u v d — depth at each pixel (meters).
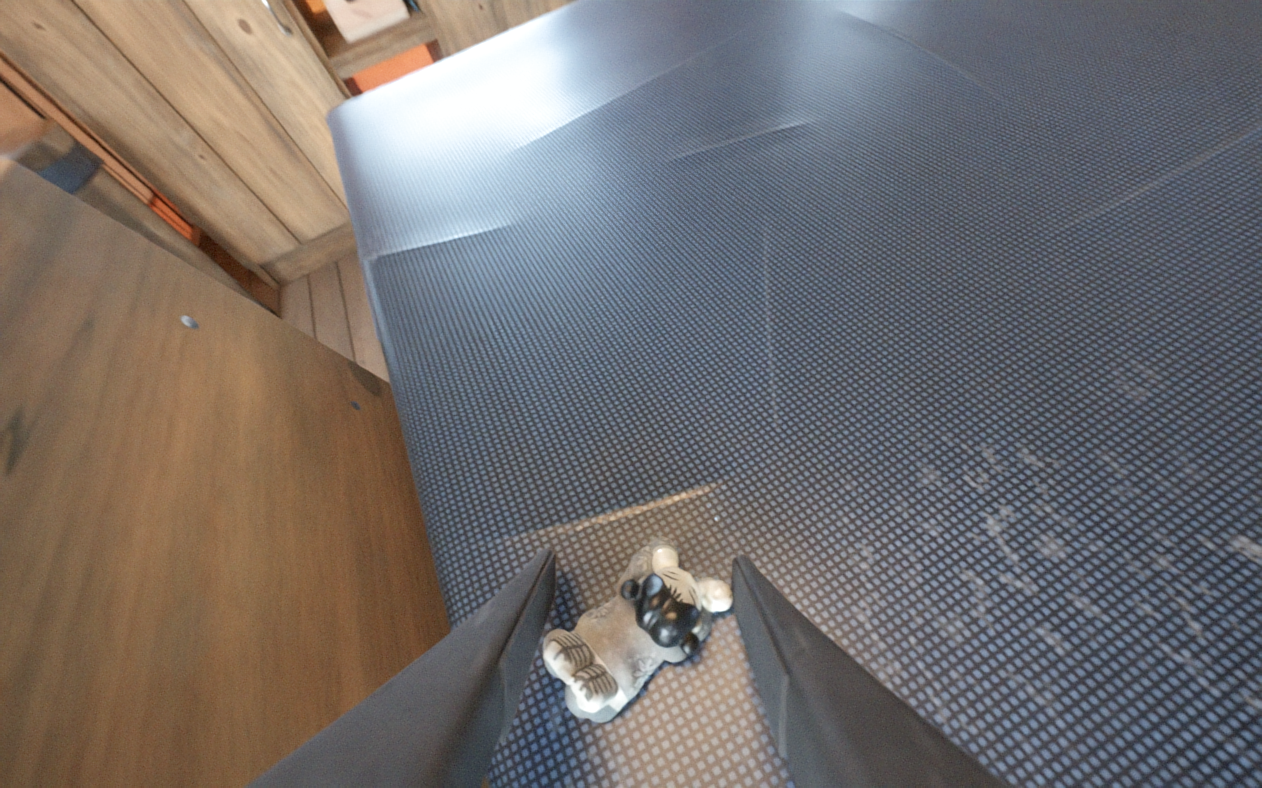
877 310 0.190
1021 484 0.144
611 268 0.236
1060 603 0.126
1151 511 0.133
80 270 0.203
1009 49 0.271
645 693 0.132
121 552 0.153
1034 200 0.205
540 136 0.327
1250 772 0.103
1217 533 0.127
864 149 0.248
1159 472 0.138
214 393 0.224
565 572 0.155
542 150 0.316
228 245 1.519
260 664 0.168
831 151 0.252
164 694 0.141
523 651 0.103
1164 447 0.141
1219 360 0.152
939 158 0.232
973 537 0.139
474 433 0.193
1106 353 0.161
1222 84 0.220
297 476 0.237
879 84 0.278
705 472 0.167
